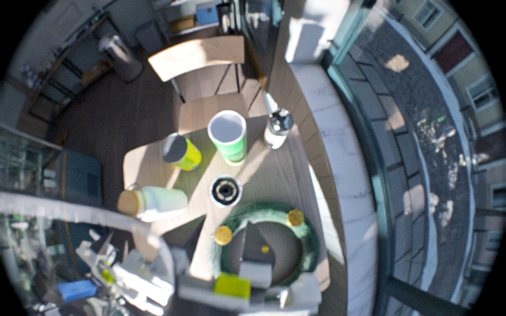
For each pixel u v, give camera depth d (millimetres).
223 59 556
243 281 79
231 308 62
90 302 90
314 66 608
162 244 58
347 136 544
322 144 550
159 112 1264
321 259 374
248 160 423
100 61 1193
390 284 347
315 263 327
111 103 1313
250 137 435
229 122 255
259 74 1186
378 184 462
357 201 500
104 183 1146
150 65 1396
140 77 1364
